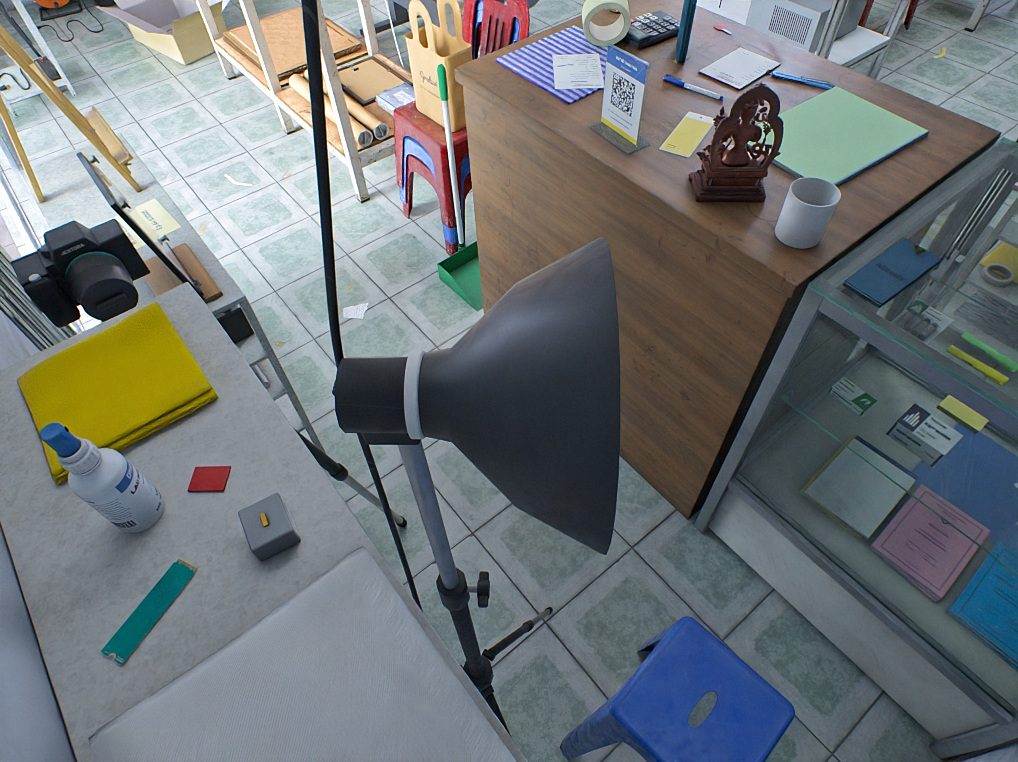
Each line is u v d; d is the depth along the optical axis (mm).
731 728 1011
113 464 480
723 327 1191
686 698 1040
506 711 1441
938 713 1300
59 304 735
